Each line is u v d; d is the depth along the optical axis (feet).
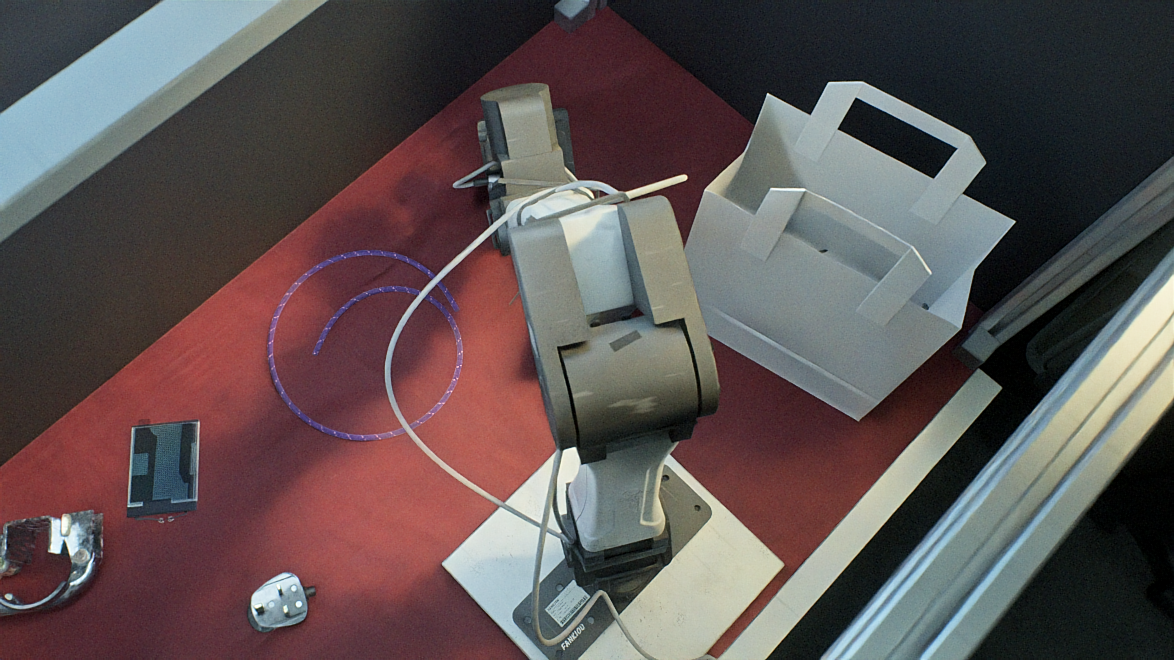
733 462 2.931
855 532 2.870
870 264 2.892
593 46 3.464
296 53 2.570
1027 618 5.094
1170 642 5.060
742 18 2.982
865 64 2.711
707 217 2.478
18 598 2.740
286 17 1.262
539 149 2.435
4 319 2.454
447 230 3.197
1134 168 2.269
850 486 2.909
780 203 2.229
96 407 2.968
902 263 2.156
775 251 2.424
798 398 3.005
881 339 2.489
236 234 2.958
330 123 2.915
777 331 2.783
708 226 2.513
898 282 2.226
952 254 2.615
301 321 3.077
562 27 3.480
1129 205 2.231
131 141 1.211
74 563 2.705
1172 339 1.168
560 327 1.597
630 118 3.359
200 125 2.488
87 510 2.857
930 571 1.045
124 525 2.842
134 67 1.200
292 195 3.037
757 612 2.776
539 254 1.623
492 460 2.924
